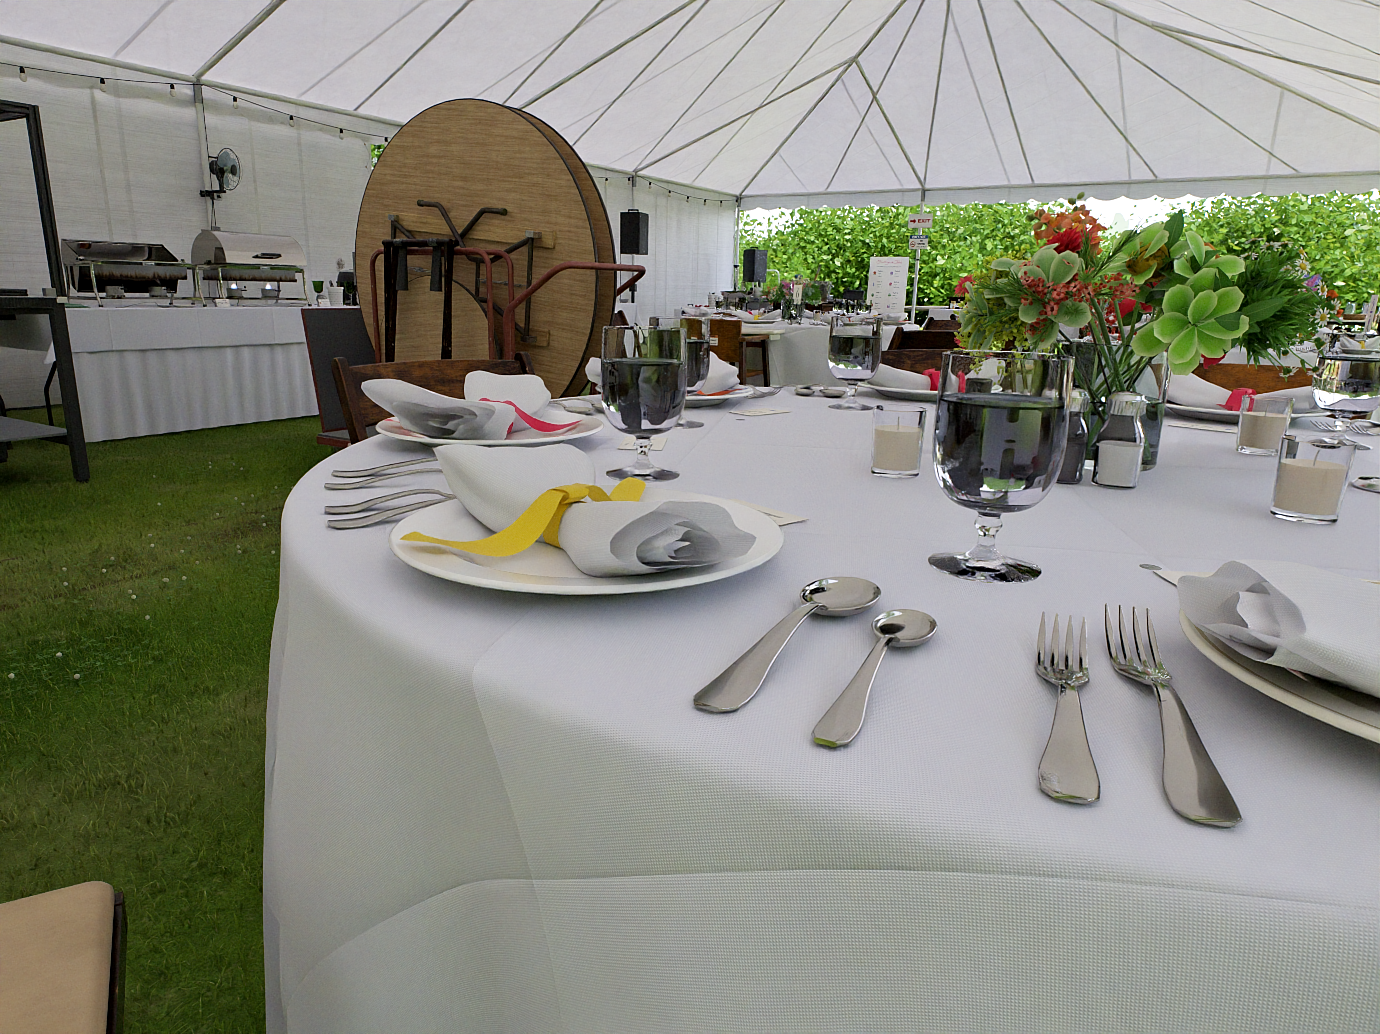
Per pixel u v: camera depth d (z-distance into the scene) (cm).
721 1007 34.3
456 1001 52.0
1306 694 35.7
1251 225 2221.3
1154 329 77.3
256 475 440.6
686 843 34.7
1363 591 38.8
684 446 101.5
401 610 48.6
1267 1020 27.7
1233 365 244.1
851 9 900.7
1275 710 39.0
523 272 394.7
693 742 35.4
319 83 759.5
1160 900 28.1
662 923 35.6
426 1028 53.9
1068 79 988.6
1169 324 77.5
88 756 178.9
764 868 33.2
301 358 618.0
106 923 67.6
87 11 589.3
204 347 557.4
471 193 400.5
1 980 61.1
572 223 375.7
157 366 535.6
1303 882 27.6
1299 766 34.2
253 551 316.7
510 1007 46.9
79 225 646.7
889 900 31.3
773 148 1275.2
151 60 663.0
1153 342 80.2
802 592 49.9
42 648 230.4
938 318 1333.9
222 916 134.9
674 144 1145.4
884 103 1105.1
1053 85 1002.9
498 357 385.6
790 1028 33.1
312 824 53.8
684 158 1208.2
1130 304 104.7
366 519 65.5
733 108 1075.5
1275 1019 27.7
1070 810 31.0
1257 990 27.7
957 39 957.6
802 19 892.6
